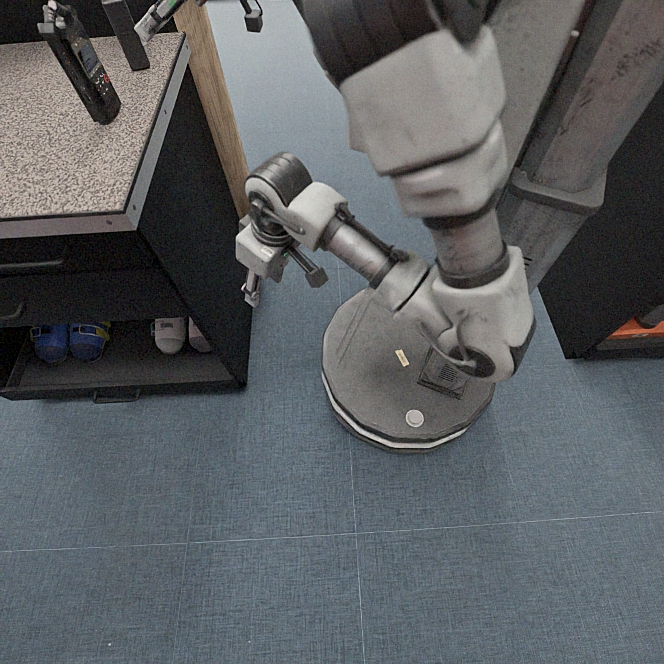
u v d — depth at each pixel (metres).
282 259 0.567
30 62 0.727
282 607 0.999
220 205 1.098
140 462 1.194
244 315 1.323
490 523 1.092
